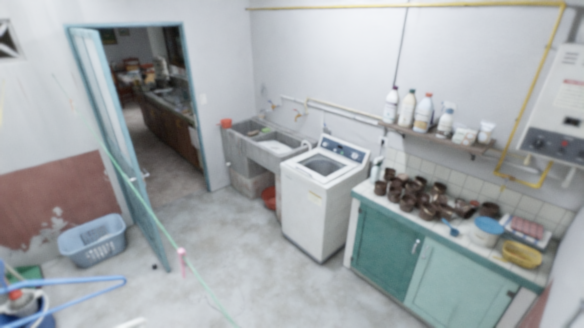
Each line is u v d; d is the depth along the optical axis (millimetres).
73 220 2684
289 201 2610
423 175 2186
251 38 3251
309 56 2678
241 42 3195
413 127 1914
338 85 2535
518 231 1612
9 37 4019
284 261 2652
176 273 2528
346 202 2460
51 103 2251
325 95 2693
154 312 2192
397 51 2026
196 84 3021
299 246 2758
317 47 2569
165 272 2537
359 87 2375
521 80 1551
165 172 4159
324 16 2397
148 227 2557
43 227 2534
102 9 2249
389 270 2169
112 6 2286
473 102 1768
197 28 2809
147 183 3888
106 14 2279
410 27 1903
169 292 2352
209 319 2142
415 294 2040
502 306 1575
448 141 1702
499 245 1628
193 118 3606
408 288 2071
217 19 2911
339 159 2536
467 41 1682
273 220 3183
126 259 2672
